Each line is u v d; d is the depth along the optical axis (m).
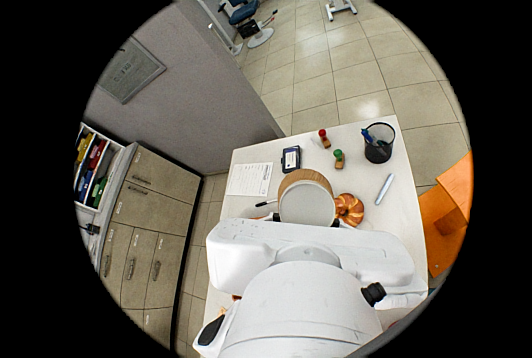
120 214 1.190
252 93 0.996
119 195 1.200
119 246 1.146
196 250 1.701
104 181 1.238
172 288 1.470
